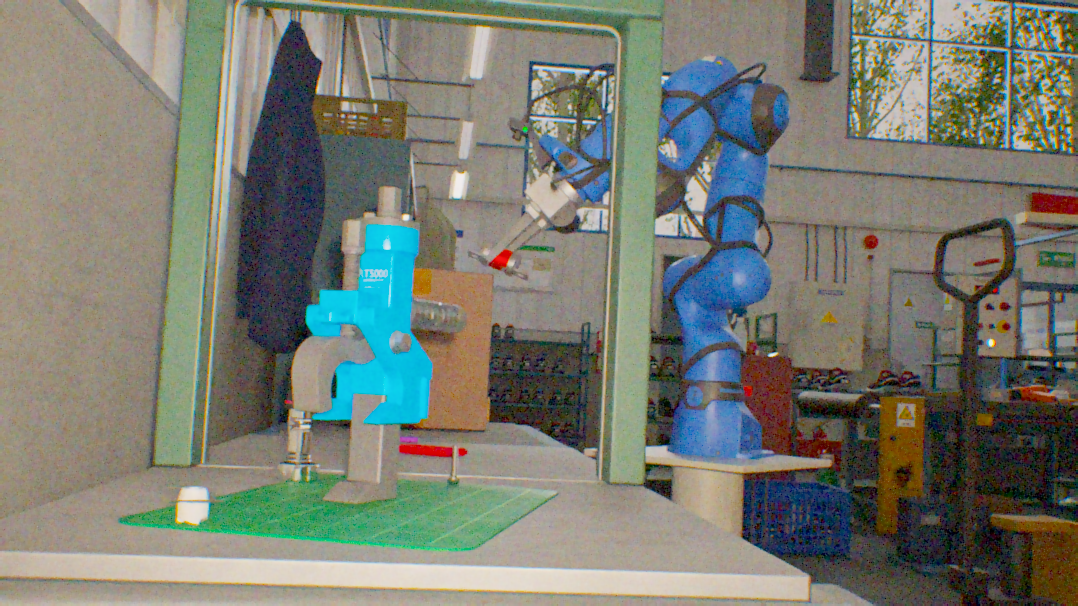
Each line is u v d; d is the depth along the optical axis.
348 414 1.041
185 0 1.890
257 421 2.975
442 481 1.249
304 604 0.596
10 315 1.193
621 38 1.394
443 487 1.164
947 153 10.505
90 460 1.509
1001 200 10.534
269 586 0.701
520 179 10.014
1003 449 5.951
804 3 10.432
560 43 10.147
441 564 0.713
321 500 0.998
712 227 1.931
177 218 1.270
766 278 1.858
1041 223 5.419
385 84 8.272
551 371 9.718
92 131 1.435
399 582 0.708
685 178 1.642
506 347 9.873
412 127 9.935
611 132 1.431
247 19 2.577
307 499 1.000
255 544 0.750
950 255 10.436
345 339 0.974
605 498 1.156
